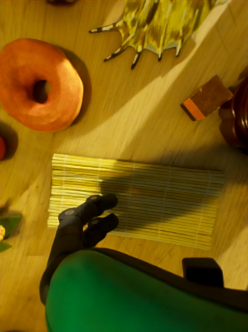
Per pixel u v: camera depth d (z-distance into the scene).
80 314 0.065
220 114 0.197
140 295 0.059
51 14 0.200
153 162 0.218
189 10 0.174
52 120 0.183
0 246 0.225
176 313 0.054
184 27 0.182
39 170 0.231
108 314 0.059
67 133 0.220
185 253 0.235
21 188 0.237
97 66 0.204
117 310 0.059
